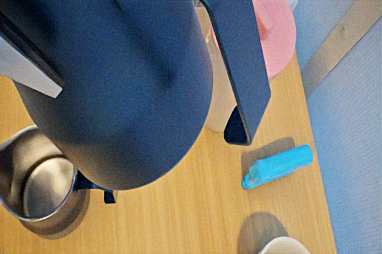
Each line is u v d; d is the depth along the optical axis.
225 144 0.543
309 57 0.631
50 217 0.386
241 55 0.114
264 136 0.557
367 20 0.480
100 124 0.143
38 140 0.419
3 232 0.460
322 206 0.546
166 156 0.168
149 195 0.504
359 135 0.520
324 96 0.597
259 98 0.133
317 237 0.533
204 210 0.512
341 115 0.557
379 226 0.497
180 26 0.150
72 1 0.113
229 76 0.112
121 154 0.156
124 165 0.162
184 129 0.168
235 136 0.148
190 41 0.156
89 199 0.481
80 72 0.129
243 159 0.542
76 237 0.474
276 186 0.541
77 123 0.142
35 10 0.110
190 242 0.498
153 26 0.138
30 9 0.109
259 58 0.125
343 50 0.534
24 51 0.100
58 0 0.111
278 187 0.541
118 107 0.140
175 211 0.505
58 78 0.112
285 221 0.530
